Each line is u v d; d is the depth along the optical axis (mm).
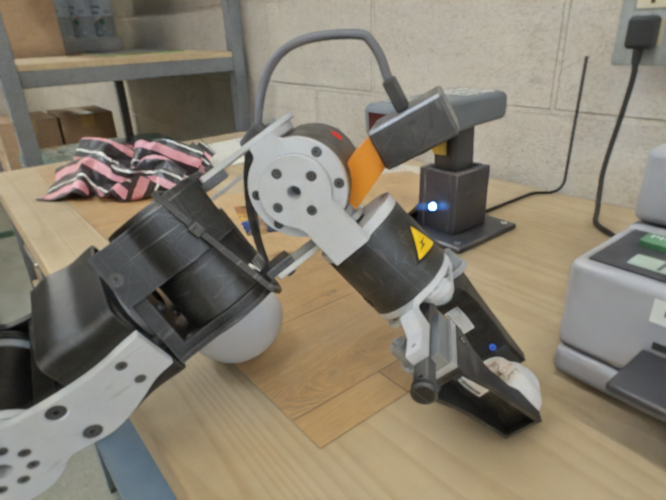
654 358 298
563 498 276
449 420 333
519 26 761
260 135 269
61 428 244
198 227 245
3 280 2571
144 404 359
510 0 761
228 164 273
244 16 1357
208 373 389
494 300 475
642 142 673
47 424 239
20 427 232
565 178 743
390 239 274
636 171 690
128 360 244
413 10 909
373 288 283
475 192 606
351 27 1046
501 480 288
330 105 1175
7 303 2344
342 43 1082
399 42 956
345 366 389
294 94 1277
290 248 598
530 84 774
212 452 315
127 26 2081
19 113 1081
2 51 1030
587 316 332
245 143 283
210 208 259
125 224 245
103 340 237
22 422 231
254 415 344
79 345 233
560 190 785
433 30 887
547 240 600
